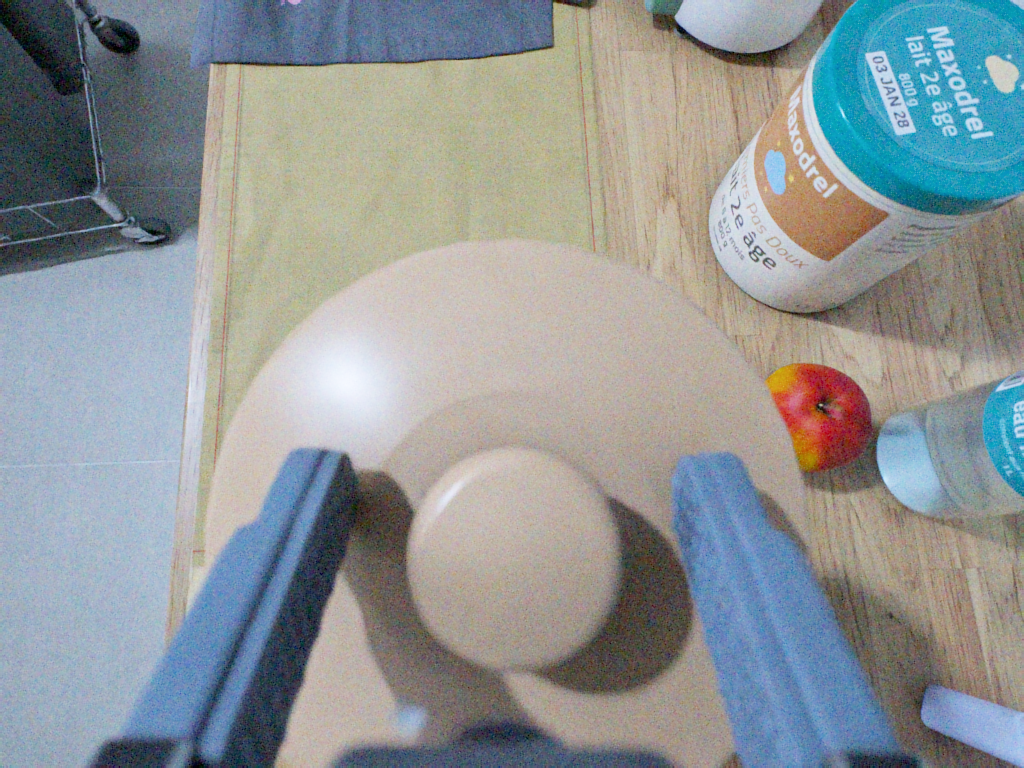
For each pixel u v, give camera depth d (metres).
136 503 1.257
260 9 0.480
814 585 0.091
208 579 0.091
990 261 0.485
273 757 0.084
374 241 0.450
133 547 1.238
